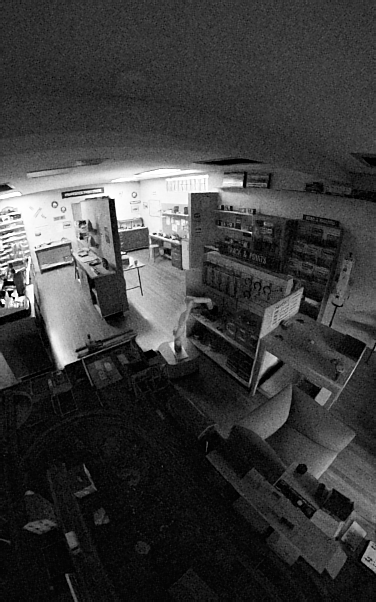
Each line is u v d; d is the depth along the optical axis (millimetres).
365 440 1675
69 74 496
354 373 2526
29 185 3636
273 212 3868
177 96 783
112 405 1445
